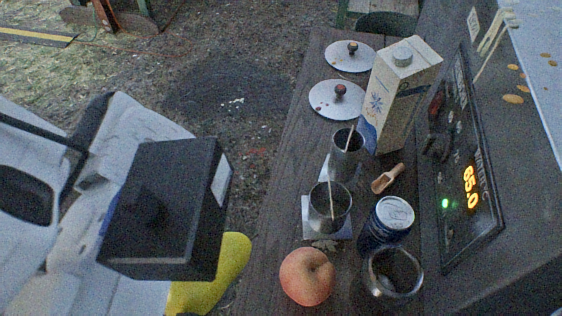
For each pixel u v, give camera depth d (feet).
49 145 0.516
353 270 1.674
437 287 1.391
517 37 1.133
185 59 6.634
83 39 7.061
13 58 6.645
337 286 1.625
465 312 1.195
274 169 2.057
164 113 5.702
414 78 1.638
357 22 4.977
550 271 0.830
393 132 1.959
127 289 0.635
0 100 0.503
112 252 0.463
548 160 0.838
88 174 0.690
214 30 7.276
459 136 1.398
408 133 2.041
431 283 1.462
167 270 0.473
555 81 0.990
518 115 1.011
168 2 8.026
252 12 7.743
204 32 7.227
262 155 5.142
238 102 5.870
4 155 0.432
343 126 2.280
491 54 1.260
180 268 0.459
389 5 6.017
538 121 0.905
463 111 1.401
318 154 2.130
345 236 1.772
